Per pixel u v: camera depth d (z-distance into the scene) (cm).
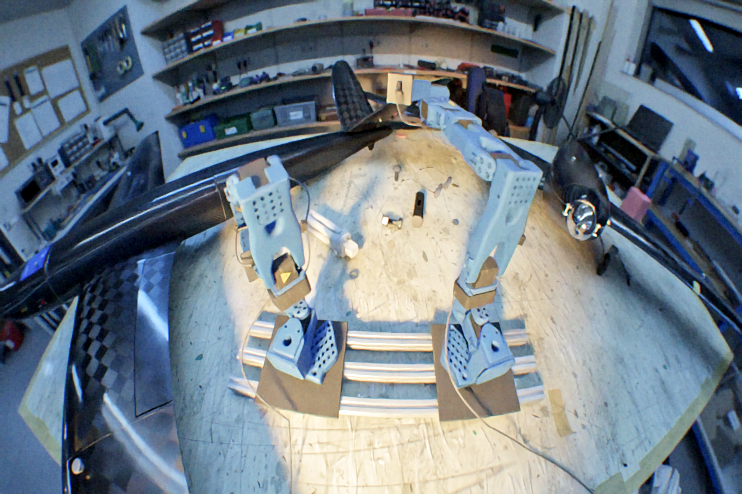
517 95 188.5
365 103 85.2
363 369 32.8
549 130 195.0
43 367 23.9
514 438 25.2
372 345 35.4
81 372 16.6
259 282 46.4
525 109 187.6
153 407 18.9
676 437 14.2
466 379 28.2
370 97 89.7
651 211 86.6
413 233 55.1
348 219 59.4
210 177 46.5
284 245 24.5
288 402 28.6
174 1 131.2
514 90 191.6
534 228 55.3
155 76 142.8
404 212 60.7
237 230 33.5
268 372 31.3
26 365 72.8
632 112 109.4
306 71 165.3
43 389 20.7
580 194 22.7
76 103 105.7
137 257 34.3
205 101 163.4
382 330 38.9
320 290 44.7
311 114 190.9
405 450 26.4
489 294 28.3
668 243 89.6
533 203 63.6
